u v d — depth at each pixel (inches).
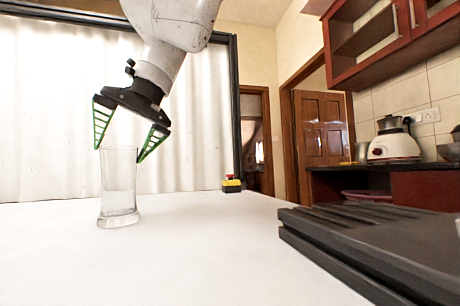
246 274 5.74
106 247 8.32
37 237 10.09
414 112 40.81
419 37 31.63
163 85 12.27
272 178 93.90
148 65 11.57
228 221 11.82
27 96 26.79
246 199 20.43
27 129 26.45
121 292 5.09
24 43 27.27
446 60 35.64
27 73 27.02
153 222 12.28
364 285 4.46
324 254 5.75
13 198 26.35
